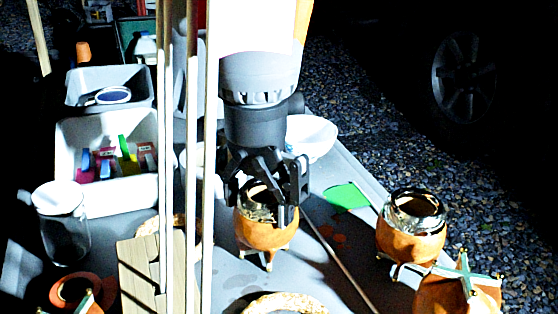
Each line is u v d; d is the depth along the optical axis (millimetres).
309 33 4280
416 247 586
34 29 1115
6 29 4078
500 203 2076
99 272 636
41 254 662
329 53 3802
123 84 1139
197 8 249
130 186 722
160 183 437
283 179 570
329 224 740
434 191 2146
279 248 673
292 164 532
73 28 4190
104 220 731
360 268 658
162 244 471
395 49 3936
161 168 430
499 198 2116
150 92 989
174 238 573
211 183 236
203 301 267
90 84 1118
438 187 2169
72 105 1010
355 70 3461
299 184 540
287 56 479
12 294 599
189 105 269
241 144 533
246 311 564
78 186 621
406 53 3871
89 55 2382
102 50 3112
